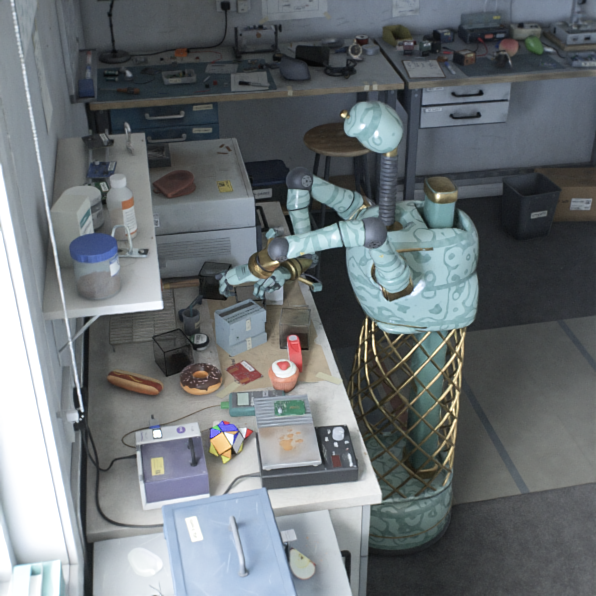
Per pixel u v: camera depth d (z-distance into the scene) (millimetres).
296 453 2032
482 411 3456
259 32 4072
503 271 4294
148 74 3920
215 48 4216
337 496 2014
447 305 2480
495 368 3674
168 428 2075
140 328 2544
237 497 1814
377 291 2448
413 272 2413
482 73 3932
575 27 4244
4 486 1627
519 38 4299
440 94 3942
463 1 4354
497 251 4447
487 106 4012
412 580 2805
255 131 4509
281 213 3102
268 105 4450
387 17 4328
